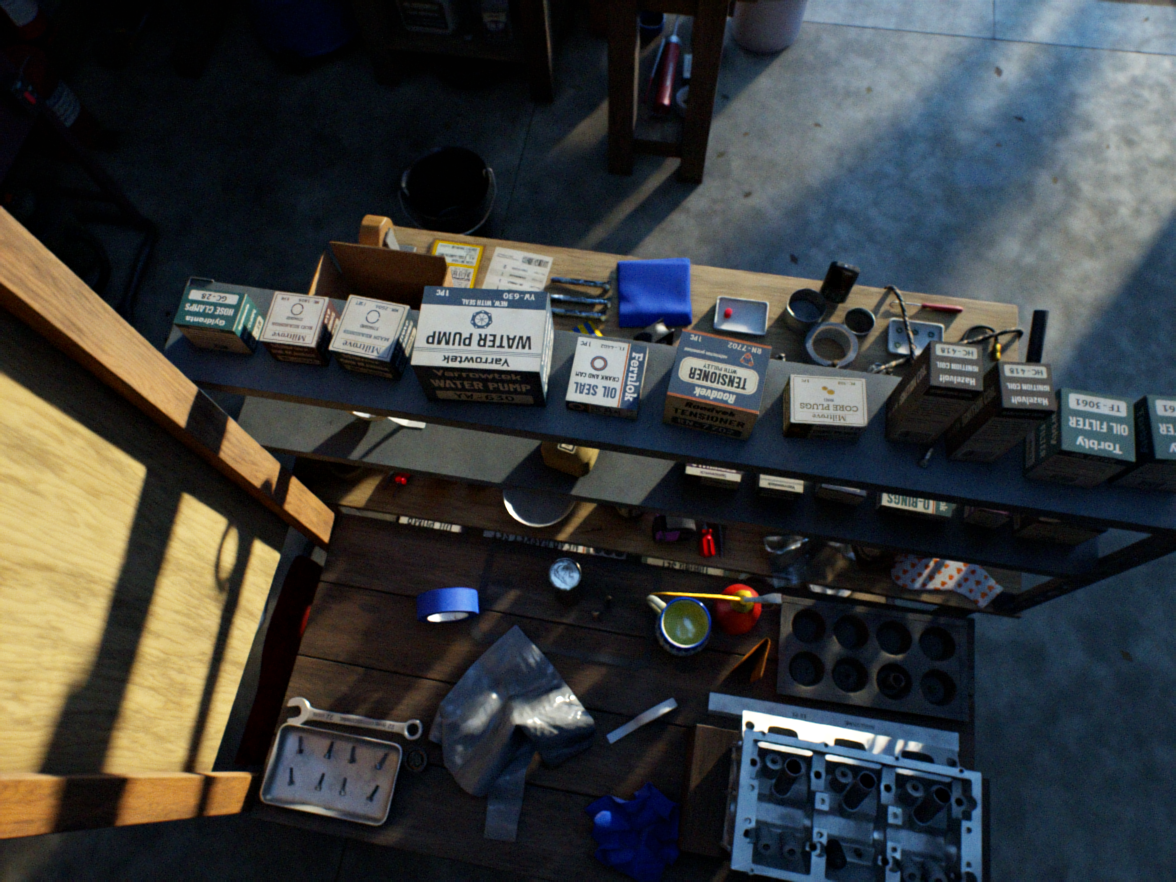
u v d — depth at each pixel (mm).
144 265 2995
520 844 1480
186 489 1226
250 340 1197
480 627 1627
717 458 1122
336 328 1213
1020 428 998
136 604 1148
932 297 1839
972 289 2845
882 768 1294
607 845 1432
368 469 1737
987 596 1586
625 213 3024
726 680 1570
